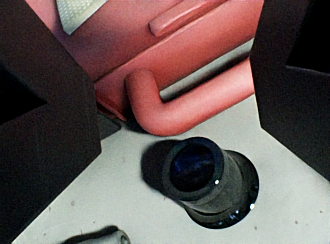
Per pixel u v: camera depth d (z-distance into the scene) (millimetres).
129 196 262
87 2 234
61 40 240
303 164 227
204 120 236
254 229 226
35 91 55
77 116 67
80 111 68
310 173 224
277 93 61
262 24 64
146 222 252
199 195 210
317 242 211
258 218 227
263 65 66
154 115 237
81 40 236
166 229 246
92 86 75
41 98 57
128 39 236
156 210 252
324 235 210
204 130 257
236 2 235
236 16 243
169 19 225
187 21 237
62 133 61
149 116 238
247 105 252
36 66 56
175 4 227
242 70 225
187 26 241
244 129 247
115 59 244
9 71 50
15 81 52
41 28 59
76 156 64
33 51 56
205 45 253
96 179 276
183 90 273
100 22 233
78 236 267
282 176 229
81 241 265
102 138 274
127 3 229
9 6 52
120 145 278
